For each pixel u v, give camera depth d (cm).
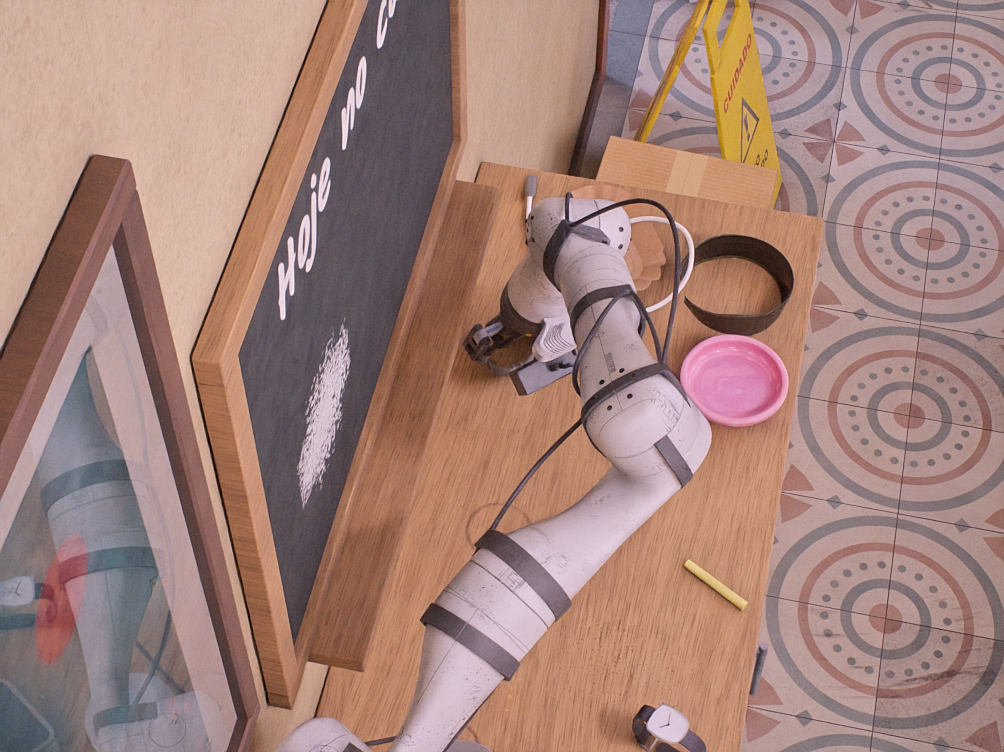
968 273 346.5
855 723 295.7
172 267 123.4
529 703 200.2
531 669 202.4
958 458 323.6
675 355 225.9
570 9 309.5
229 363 132.2
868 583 309.9
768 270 232.7
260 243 136.1
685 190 295.3
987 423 327.7
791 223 237.5
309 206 151.3
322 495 176.7
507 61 251.6
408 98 183.0
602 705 200.0
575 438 219.2
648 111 342.9
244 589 157.6
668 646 203.9
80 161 103.6
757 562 209.8
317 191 153.1
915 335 338.6
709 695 200.6
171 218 121.3
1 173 93.3
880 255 349.0
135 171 112.8
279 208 138.2
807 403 330.2
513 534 168.0
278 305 147.2
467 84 223.6
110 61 105.4
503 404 221.9
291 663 171.5
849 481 321.1
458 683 162.5
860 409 329.5
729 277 232.6
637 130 358.8
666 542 211.3
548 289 201.9
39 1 94.1
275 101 140.9
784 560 312.4
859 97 371.5
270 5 135.0
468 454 218.0
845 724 295.6
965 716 296.4
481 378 224.0
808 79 374.3
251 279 134.3
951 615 306.5
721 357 224.6
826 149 363.8
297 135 142.1
